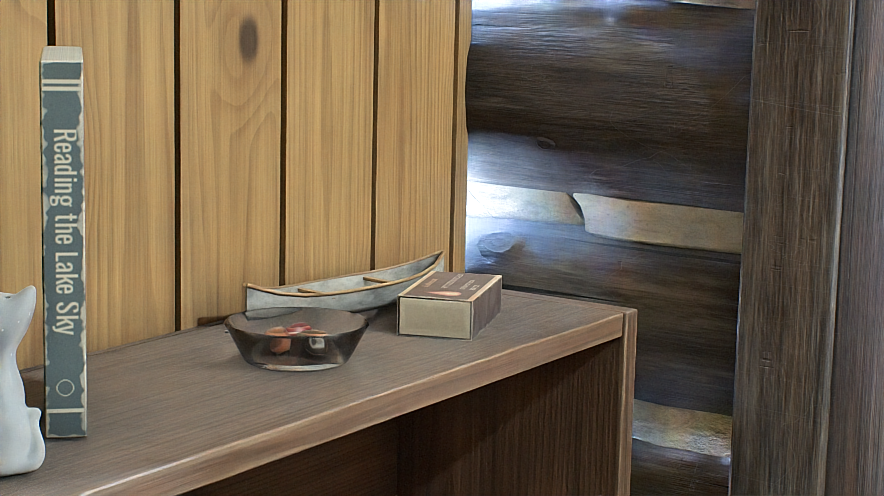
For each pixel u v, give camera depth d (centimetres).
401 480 170.3
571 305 156.6
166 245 140.5
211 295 145.9
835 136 152.9
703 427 170.6
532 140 171.5
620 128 165.8
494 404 163.1
